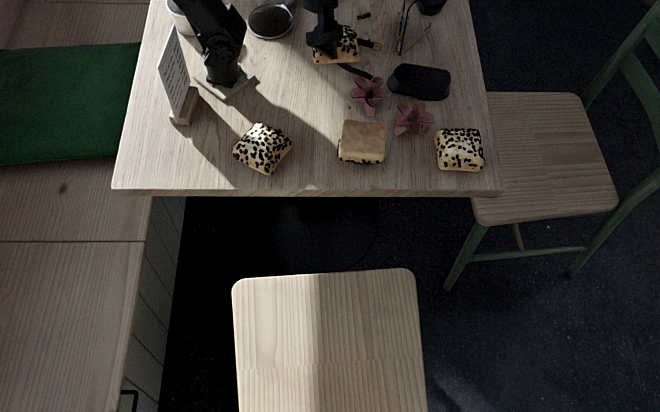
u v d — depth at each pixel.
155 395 1.406
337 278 1.219
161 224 1.457
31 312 1.153
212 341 1.589
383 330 1.166
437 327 1.638
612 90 2.133
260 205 1.803
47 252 1.221
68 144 1.289
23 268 1.200
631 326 1.665
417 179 1.012
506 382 1.568
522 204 1.334
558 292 1.710
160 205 1.447
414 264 1.736
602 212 1.395
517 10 2.334
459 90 1.123
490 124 1.083
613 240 1.808
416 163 1.030
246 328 1.156
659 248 1.801
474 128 1.076
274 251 1.725
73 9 1.595
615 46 2.252
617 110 2.084
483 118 1.090
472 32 1.207
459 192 1.010
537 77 2.150
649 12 1.279
